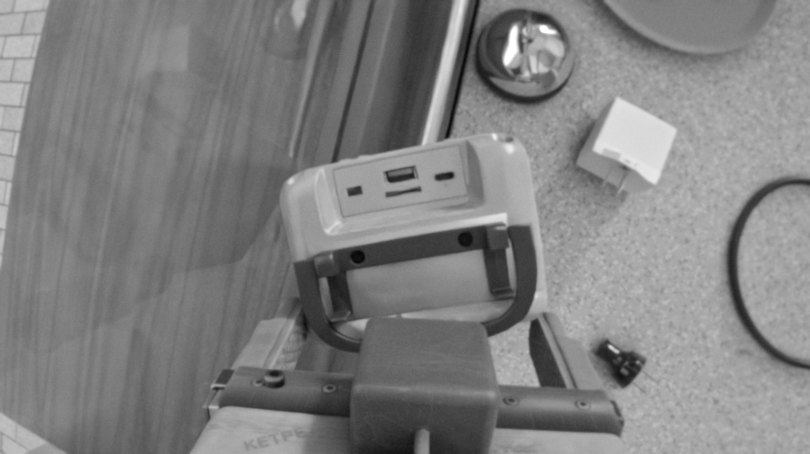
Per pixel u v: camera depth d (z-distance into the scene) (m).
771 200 0.318
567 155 0.383
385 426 0.108
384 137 0.390
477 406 0.101
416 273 0.201
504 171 0.180
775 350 0.327
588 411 0.124
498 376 0.434
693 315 0.361
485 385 0.102
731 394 0.354
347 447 0.120
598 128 0.320
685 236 0.354
